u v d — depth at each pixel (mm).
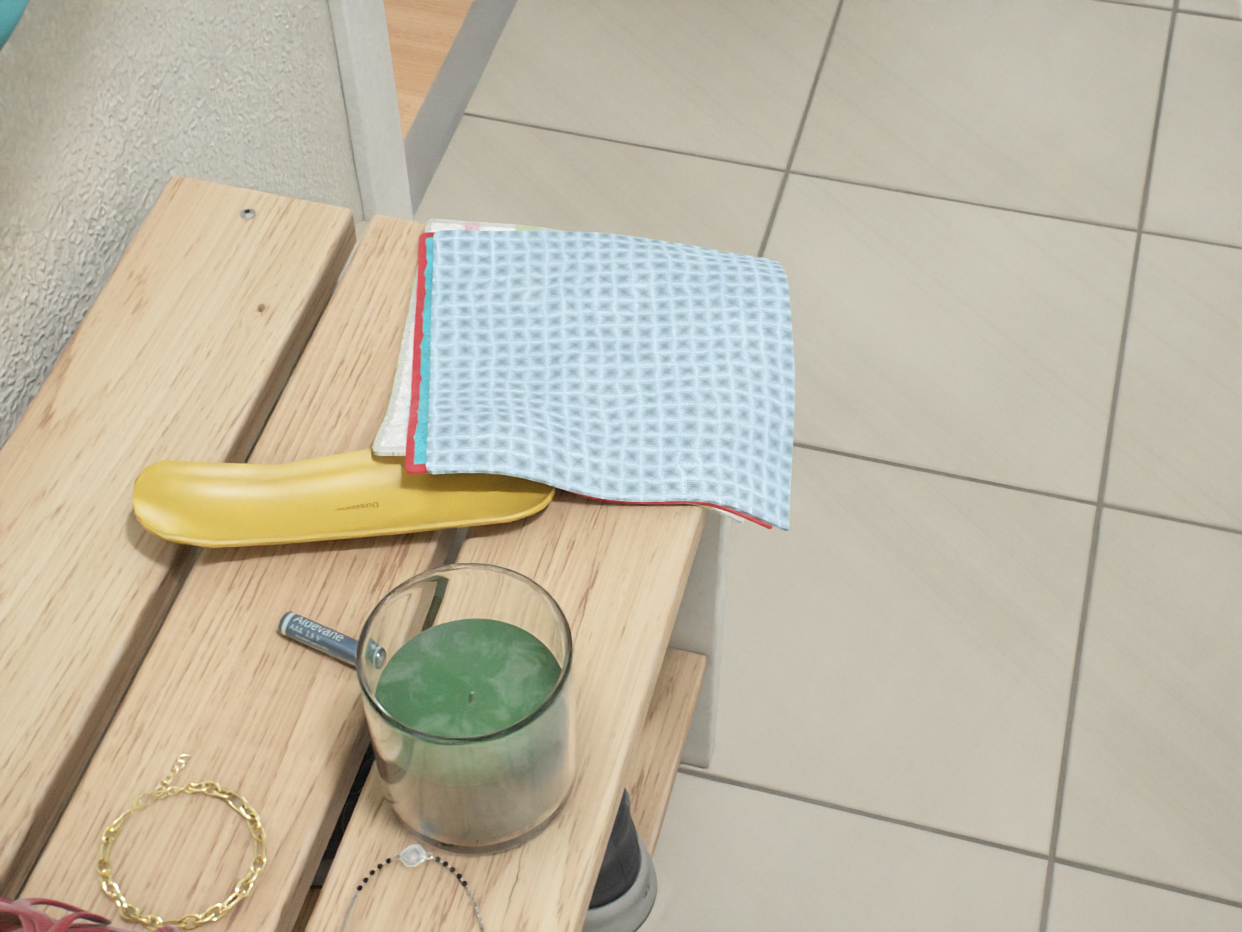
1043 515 1400
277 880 728
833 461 1433
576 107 1688
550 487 838
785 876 1217
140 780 755
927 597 1354
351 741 767
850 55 1732
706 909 1202
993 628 1337
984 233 1587
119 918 719
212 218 956
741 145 1656
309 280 930
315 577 817
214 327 909
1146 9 1770
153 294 923
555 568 819
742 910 1202
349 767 767
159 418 873
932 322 1523
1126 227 1592
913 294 1543
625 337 897
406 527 812
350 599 809
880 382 1482
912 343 1508
